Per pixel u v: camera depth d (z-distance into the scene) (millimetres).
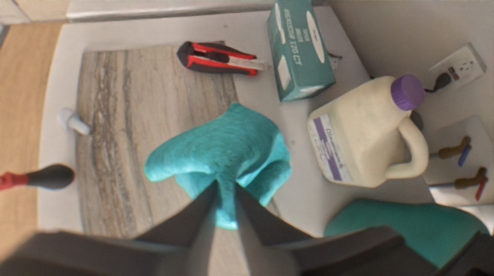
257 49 387
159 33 307
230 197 57
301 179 246
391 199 255
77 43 200
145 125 198
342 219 192
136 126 189
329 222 199
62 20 729
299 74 288
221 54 315
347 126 218
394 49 510
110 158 137
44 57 531
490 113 282
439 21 401
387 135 196
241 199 53
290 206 207
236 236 145
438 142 376
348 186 258
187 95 263
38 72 462
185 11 377
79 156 109
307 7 397
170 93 251
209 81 297
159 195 142
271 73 365
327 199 232
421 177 304
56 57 161
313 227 190
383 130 191
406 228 118
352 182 204
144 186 140
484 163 262
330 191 244
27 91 361
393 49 513
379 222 150
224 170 65
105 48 231
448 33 382
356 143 203
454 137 340
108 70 212
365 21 600
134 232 87
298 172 253
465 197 274
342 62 457
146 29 298
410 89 190
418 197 267
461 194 286
